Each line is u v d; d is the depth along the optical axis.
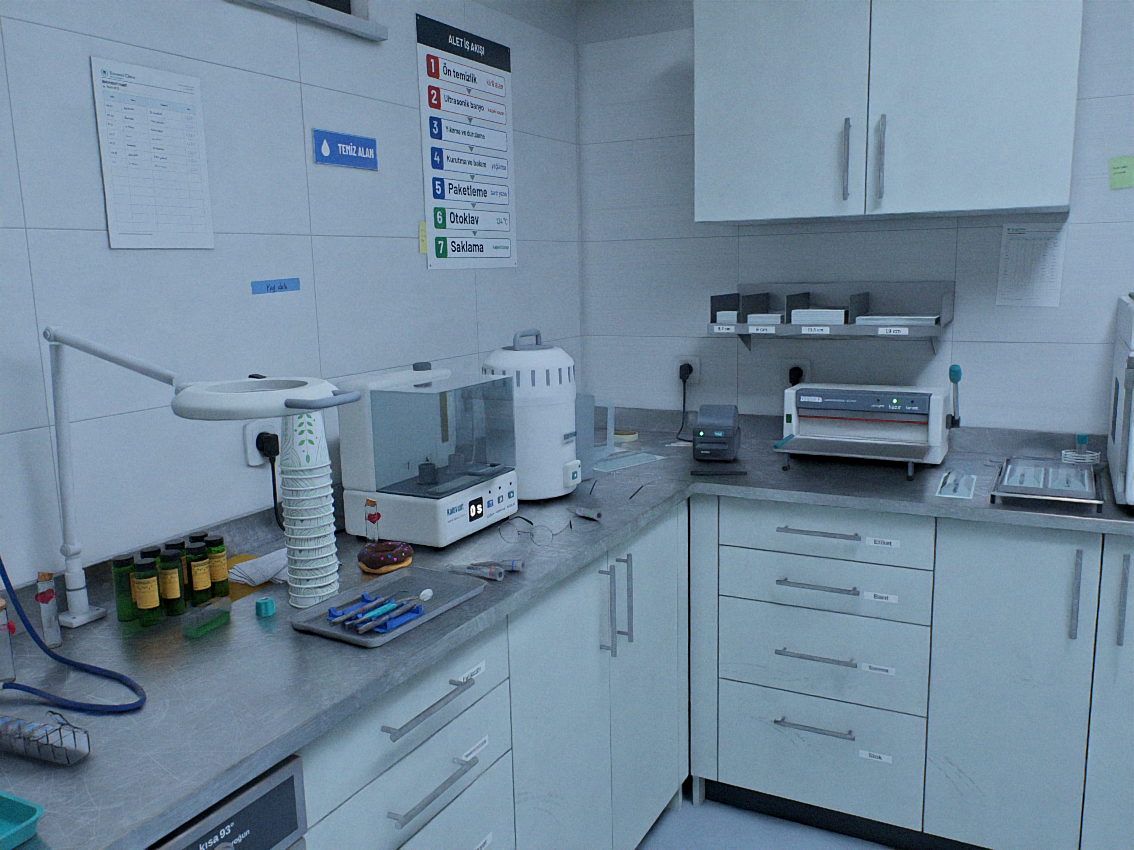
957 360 2.502
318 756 1.164
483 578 1.588
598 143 2.885
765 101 2.313
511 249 2.588
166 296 1.605
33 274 1.396
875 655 2.145
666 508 2.091
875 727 2.172
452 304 2.359
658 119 2.783
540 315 2.760
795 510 2.178
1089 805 1.980
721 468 2.388
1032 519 1.915
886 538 2.090
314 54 1.882
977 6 2.065
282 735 1.068
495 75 2.466
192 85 1.621
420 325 2.246
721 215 2.412
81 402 1.477
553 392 2.039
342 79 1.958
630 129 2.829
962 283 2.466
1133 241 2.271
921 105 2.150
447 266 2.324
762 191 2.353
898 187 2.202
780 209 2.339
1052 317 2.380
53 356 1.353
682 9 2.696
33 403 1.407
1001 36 2.053
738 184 2.378
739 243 2.728
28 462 1.406
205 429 1.695
